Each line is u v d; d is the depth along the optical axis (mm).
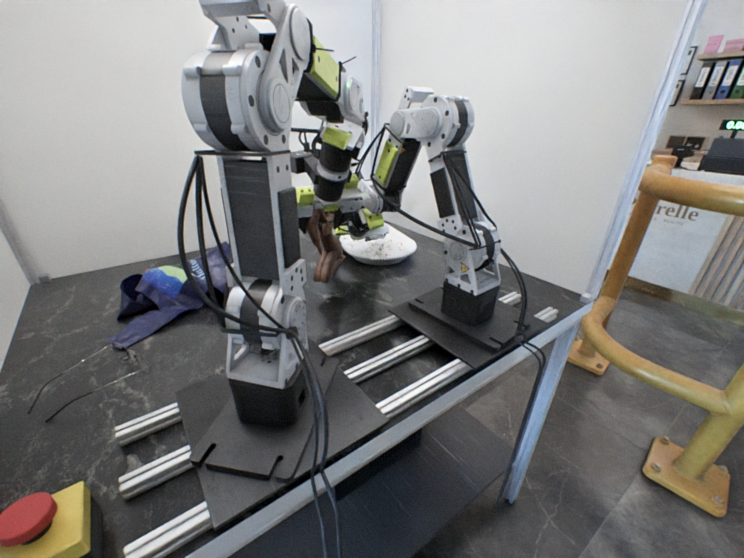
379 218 824
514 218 917
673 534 1110
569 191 787
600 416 1541
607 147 704
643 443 1416
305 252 1061
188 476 408
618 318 2281
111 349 624
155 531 336
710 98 3229
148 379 555
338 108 497
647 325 2208
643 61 624
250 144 310
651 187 1151
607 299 1694
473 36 872
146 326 674
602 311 1600
